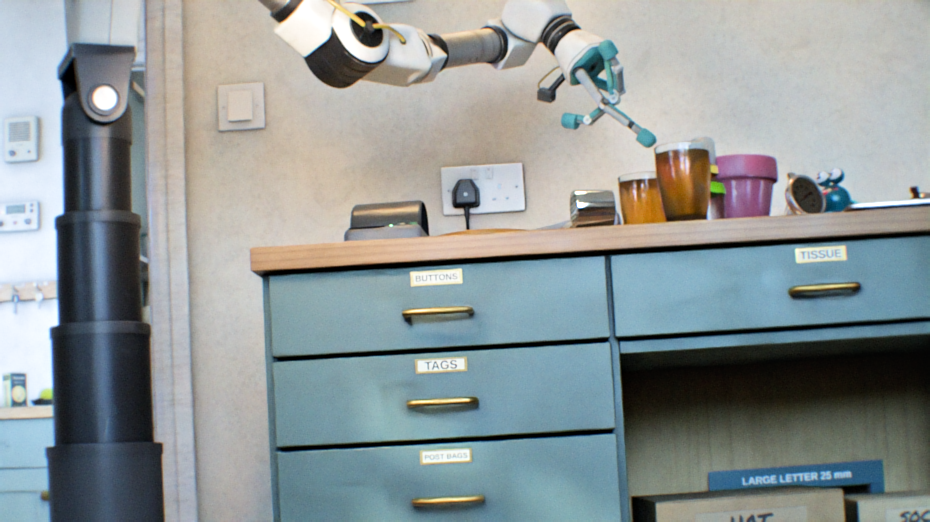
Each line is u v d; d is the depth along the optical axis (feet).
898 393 8.379
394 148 8.791
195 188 8.814
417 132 8.797
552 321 6.812
